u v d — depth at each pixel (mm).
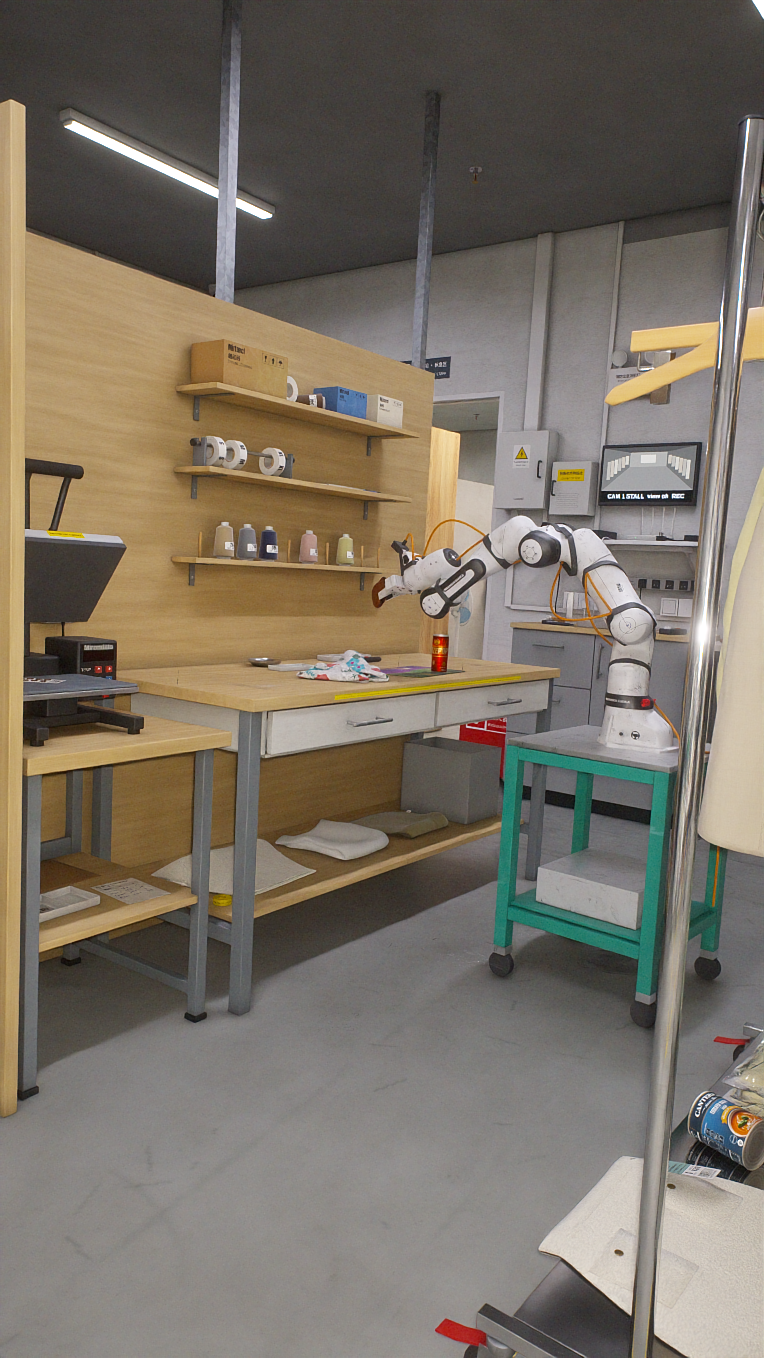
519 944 3061
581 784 3069
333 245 5547
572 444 5190
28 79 3836
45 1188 1775
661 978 1178
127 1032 2363
